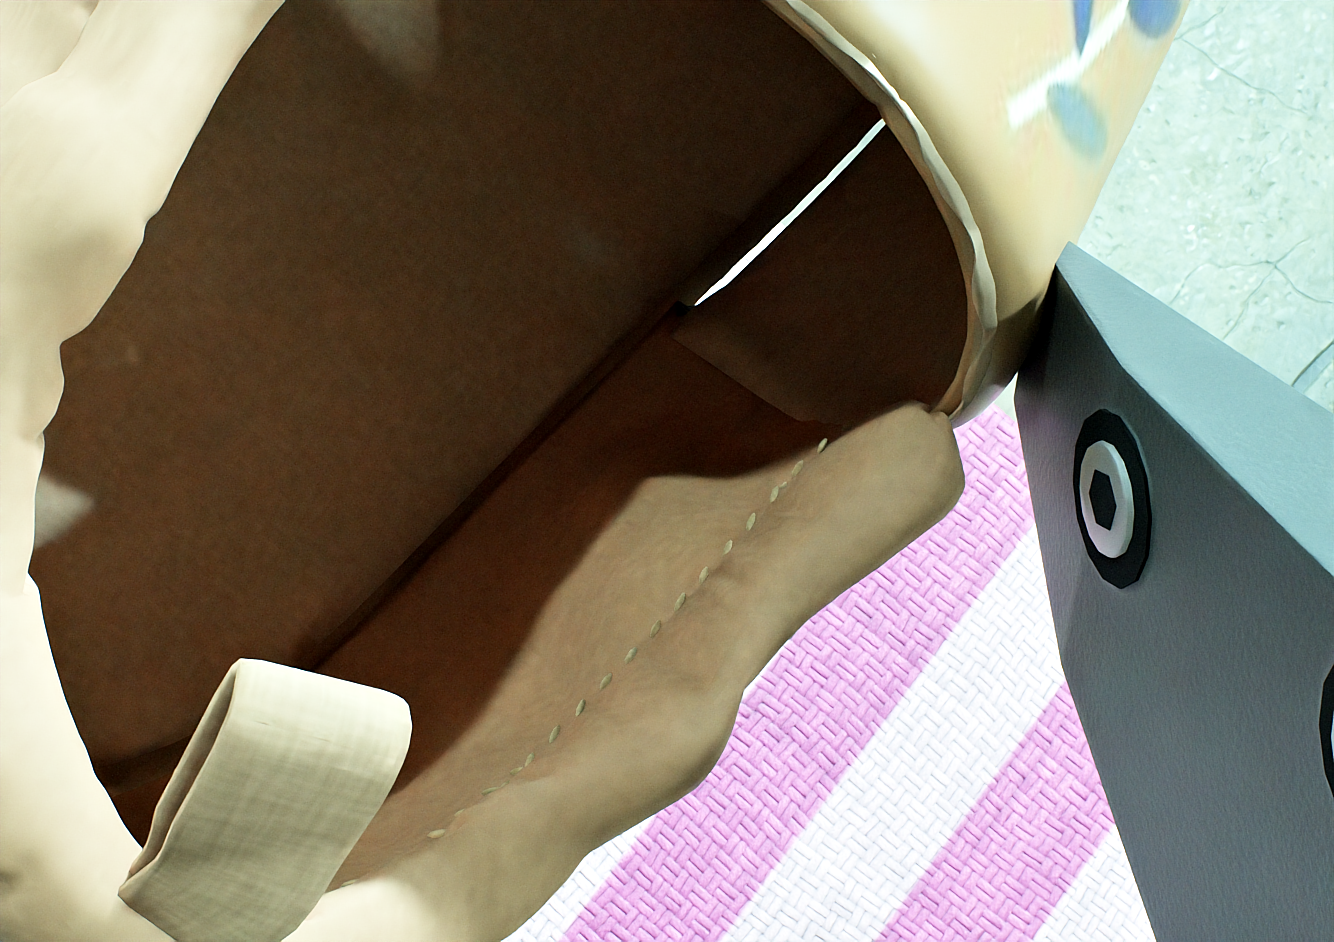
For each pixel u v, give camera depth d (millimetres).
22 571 106
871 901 400
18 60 116
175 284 145
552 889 126
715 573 135
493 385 156
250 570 150
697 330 159
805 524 131
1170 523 110
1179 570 110
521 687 143
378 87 148
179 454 148
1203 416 109
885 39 110
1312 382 1390
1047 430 126
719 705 125
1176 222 1393
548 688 141
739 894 396
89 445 145
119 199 103
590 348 159
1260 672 104
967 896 403
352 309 151
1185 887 113
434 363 154
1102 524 116
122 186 103
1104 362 116
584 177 156
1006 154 115
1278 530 101
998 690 410
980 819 406
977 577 413
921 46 111
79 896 104
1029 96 118
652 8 156
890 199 160
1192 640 110
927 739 406
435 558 156
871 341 151
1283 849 103
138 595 147
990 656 411
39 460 107
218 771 99
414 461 154
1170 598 111
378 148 149
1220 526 106
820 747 403
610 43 155
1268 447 107
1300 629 100
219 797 100
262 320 149
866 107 165
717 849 397
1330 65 1426
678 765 125
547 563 149
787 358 153
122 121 104
